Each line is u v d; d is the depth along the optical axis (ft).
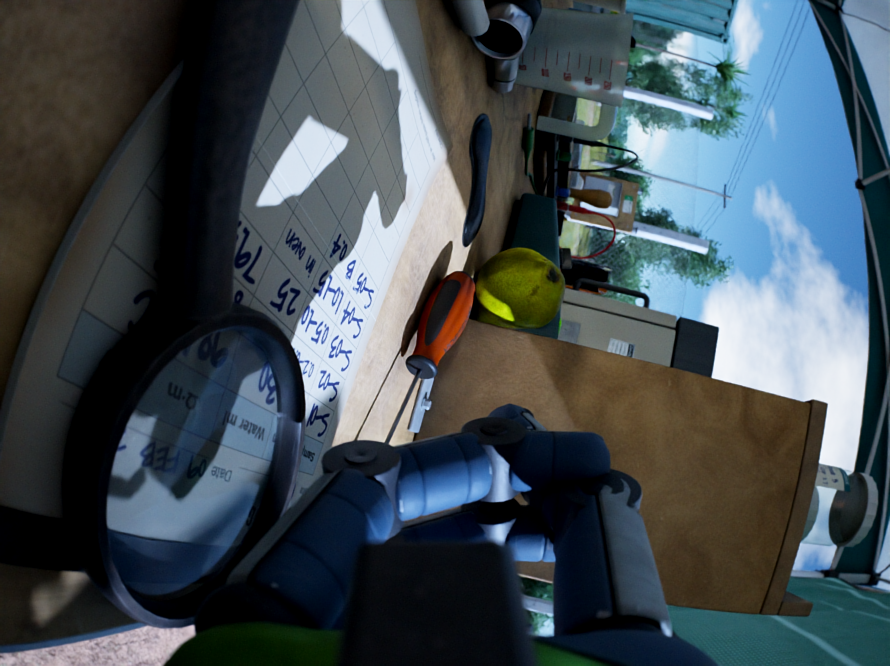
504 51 0.861
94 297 0.243
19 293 0.194
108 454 0.230
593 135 1.205
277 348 0.405
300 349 0.524
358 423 0.790
